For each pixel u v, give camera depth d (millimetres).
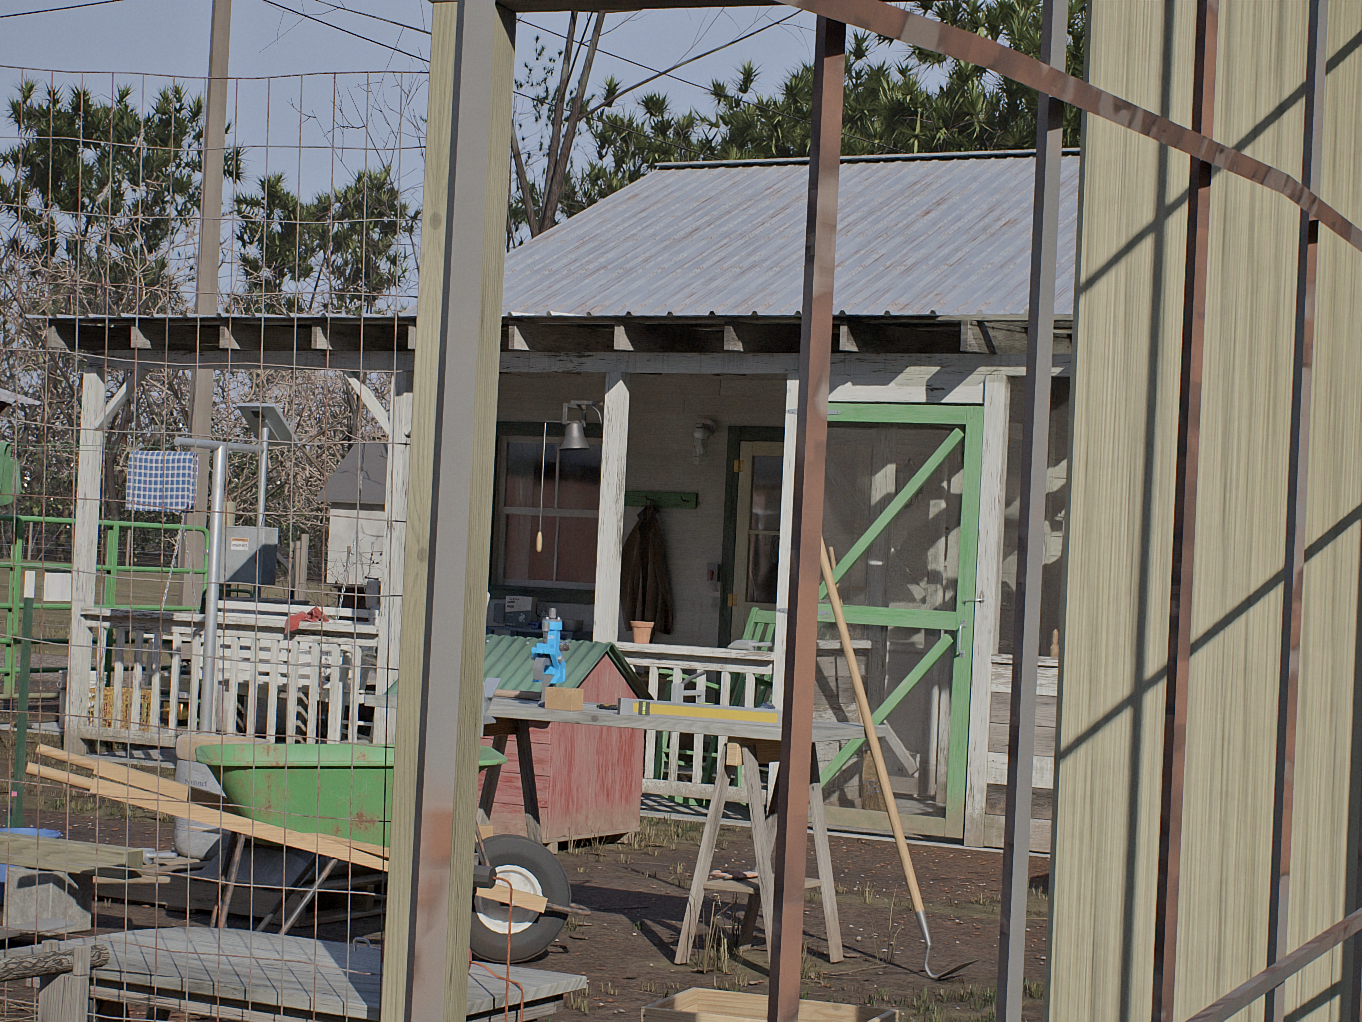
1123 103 259
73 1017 3499
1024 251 17202
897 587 16145
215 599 12694
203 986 3867
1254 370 539
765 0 3509
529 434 17451
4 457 13050
